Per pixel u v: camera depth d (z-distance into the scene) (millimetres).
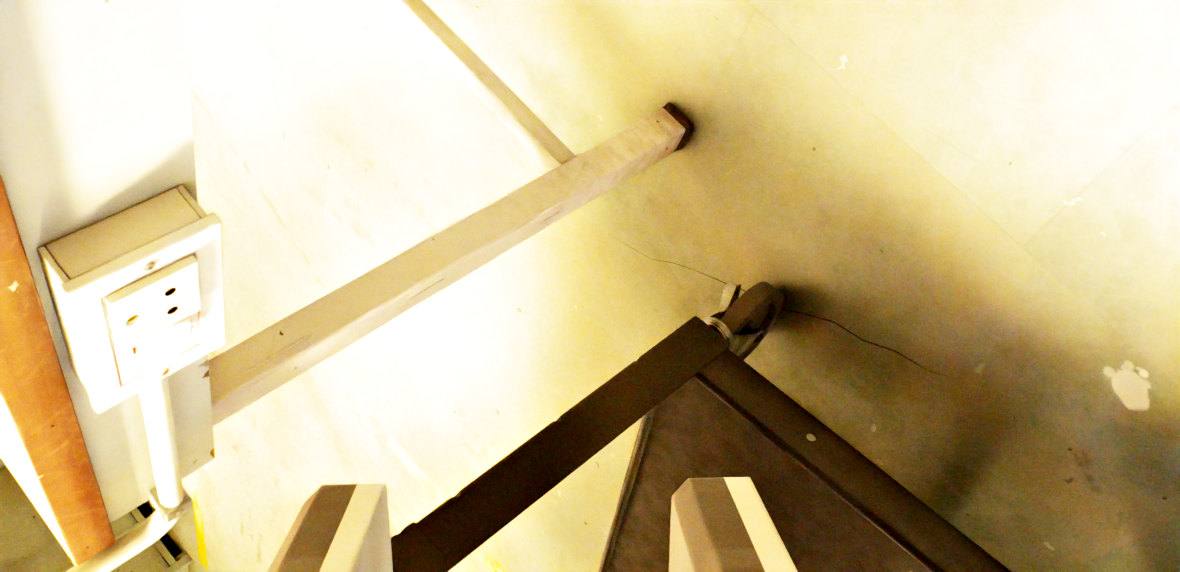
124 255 507
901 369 1105
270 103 1951
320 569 93
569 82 1277
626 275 1386
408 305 951
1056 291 923
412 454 2304
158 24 447
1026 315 958
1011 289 956
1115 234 857
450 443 2114
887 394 1138
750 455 1048
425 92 1532
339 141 1817
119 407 674
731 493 109
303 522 103
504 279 1629
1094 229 868
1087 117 826
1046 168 873
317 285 2228
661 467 1185
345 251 2030
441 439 2138
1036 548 1088
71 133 459
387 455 2428
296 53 1774
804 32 986
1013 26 835
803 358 1210
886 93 952
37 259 506
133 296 518
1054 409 986
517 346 1705
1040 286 932
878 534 961
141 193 525
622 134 1115
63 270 497
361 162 1794
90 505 725
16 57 407
